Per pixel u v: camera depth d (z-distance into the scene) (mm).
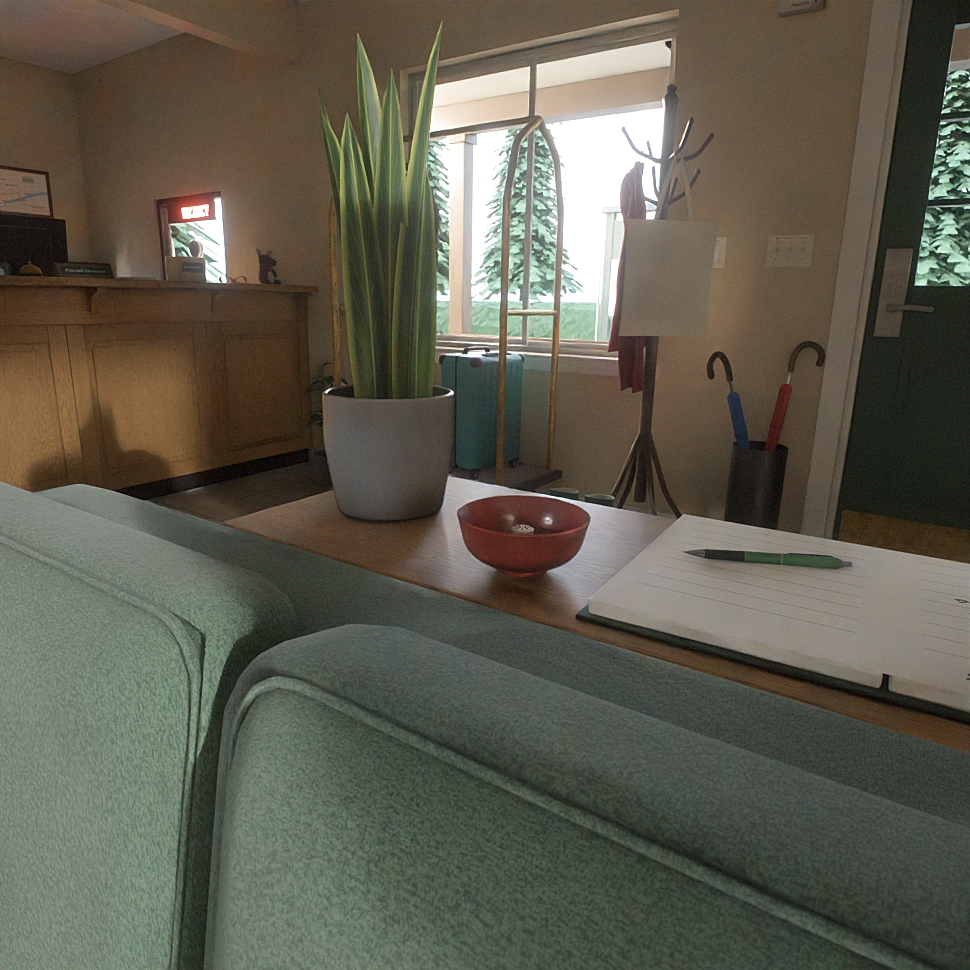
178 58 4170
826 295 2463
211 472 3666
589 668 387
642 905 204
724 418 2764
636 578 551
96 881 368
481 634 425
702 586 537
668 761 241
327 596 475
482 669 307
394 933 236
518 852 225
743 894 197
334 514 757
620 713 278
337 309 3089
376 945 239
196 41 4048
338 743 277
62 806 379
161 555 432
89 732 362
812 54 2327
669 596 518
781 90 2403
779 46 2377
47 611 407
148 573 392
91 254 5184
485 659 324
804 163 2413
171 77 4244
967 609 501
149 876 362
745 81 2462
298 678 306
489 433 2912
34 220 2961
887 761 309
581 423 3134
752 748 318
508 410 2994
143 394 3230
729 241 2611
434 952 227
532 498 657
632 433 3003
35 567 443
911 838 208
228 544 573
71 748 370
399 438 696
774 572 568
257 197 4027
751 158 2506
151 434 3297
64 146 4896
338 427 707
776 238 2511
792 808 218
